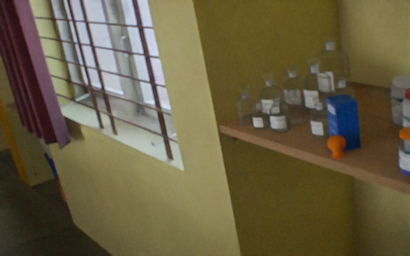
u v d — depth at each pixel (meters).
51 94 2.729
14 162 4.937
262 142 1.604
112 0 2.434
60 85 3.126
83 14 2.336
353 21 1.878
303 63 1.889
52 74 2.951
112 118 2.498
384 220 2.115
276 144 1.554
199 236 2.161
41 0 2.948
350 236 2.257
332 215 2.161
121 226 2.886
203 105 1.770
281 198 1.985
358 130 1.413
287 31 1.818
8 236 3.616
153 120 2.536
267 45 1.787
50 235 3.559
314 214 2.102
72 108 3.062
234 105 1.773
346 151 1.425
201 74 1.711
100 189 2.932
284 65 1.845
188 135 1.924
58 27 2.993
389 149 1.397
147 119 2.562
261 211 1.947
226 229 1.958
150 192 2.390
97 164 2.817
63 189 3.558
